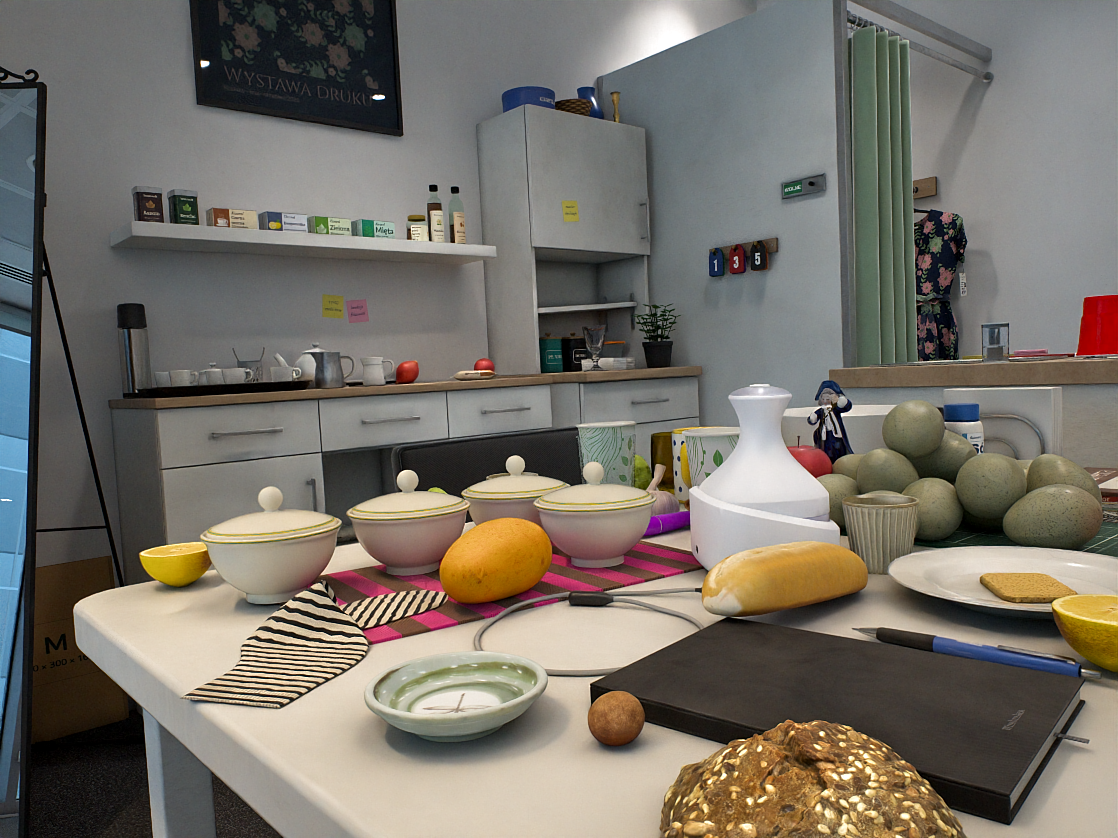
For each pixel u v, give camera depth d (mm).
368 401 2491
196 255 2596
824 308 2932
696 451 925
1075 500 743
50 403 2351
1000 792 336
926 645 528
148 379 2424
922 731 392
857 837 279
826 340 2935
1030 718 400
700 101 3260
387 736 446
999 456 791
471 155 3246
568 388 2973
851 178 2855
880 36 2868
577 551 774
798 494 713
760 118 3065
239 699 502
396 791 386
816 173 2915
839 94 2828
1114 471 1108
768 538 703
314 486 2348
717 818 298
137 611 721
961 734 387
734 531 706
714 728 420
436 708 458
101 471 2436
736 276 3197
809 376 2996
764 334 3124
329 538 721
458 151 3207
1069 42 3329
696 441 922
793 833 282
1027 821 337
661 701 441
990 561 693
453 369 3208
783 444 745
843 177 2840
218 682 532
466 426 2716
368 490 2968
